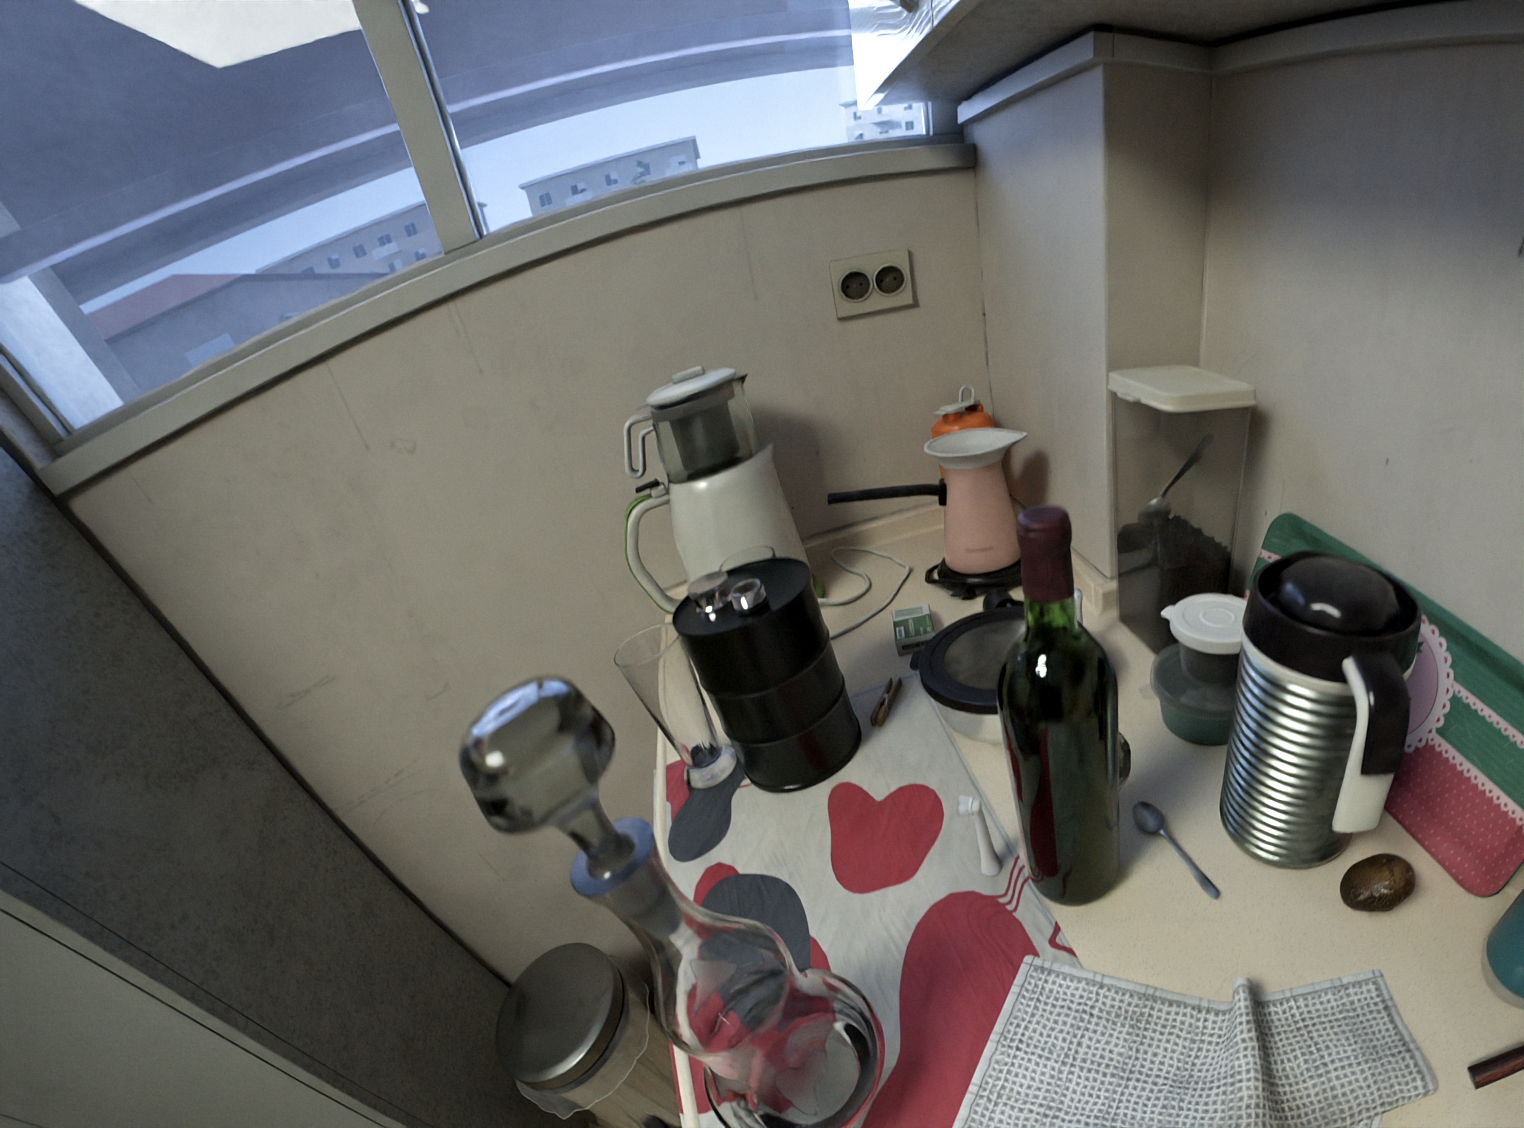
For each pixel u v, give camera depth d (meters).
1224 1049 0.436
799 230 0.591
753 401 0.723
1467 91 0.258
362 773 0.661
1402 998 0.475
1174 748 0.646
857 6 0.381
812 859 0.550
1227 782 0.543
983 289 0.763
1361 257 0.411
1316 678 0.404
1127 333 0.580
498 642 0.713
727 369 0.589
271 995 0.447
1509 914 0.448
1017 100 0.482
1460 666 0.514
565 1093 0.842
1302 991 0.477
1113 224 0.488
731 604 0.497
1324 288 0.458
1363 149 0.347
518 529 0.639
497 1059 0.927
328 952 0.575
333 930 0.597
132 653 0.298
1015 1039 0.449
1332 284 0.449
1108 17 0.310
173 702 0.355
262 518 0.385
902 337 0.766
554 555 0.695
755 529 0.692
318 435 0.386
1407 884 0.493
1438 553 0.497
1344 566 0.419
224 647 0.419
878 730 0.660
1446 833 0.557
